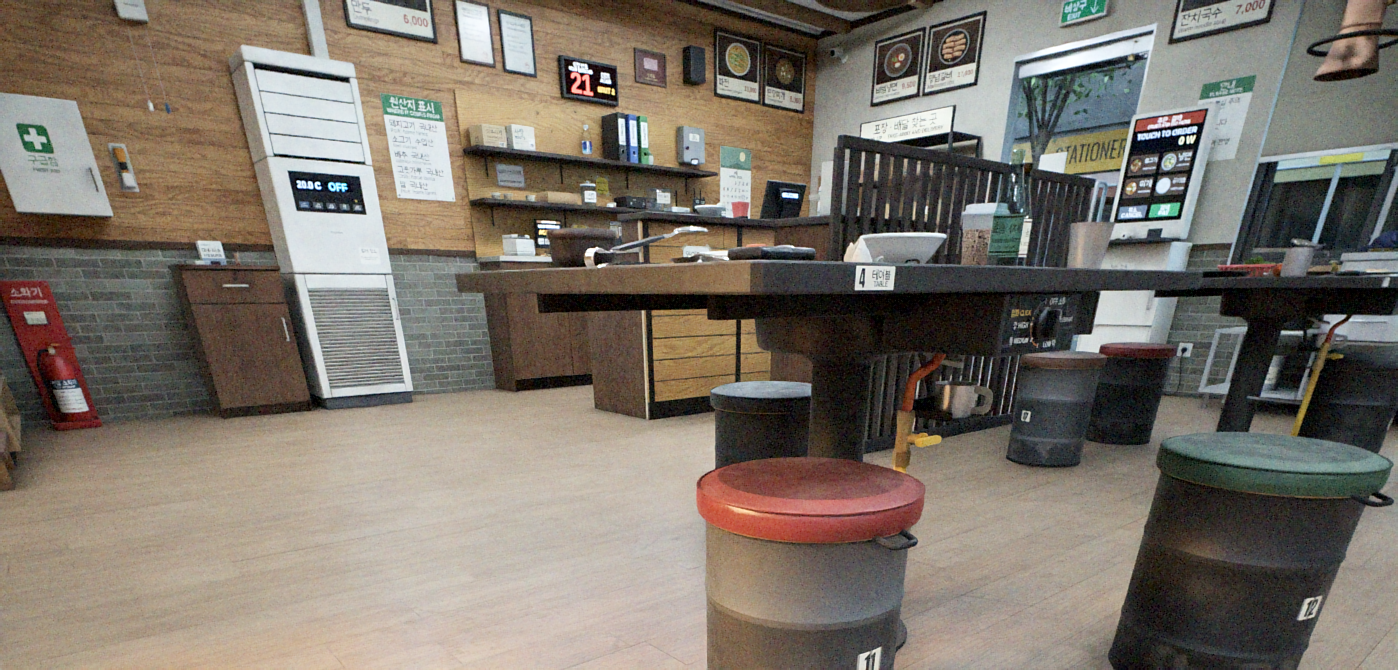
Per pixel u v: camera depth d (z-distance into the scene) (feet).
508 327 17.406
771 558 3.256
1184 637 4.373
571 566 6.746
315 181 14.016
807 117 22.115
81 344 13.645
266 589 6.244
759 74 20.533
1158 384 11.447
